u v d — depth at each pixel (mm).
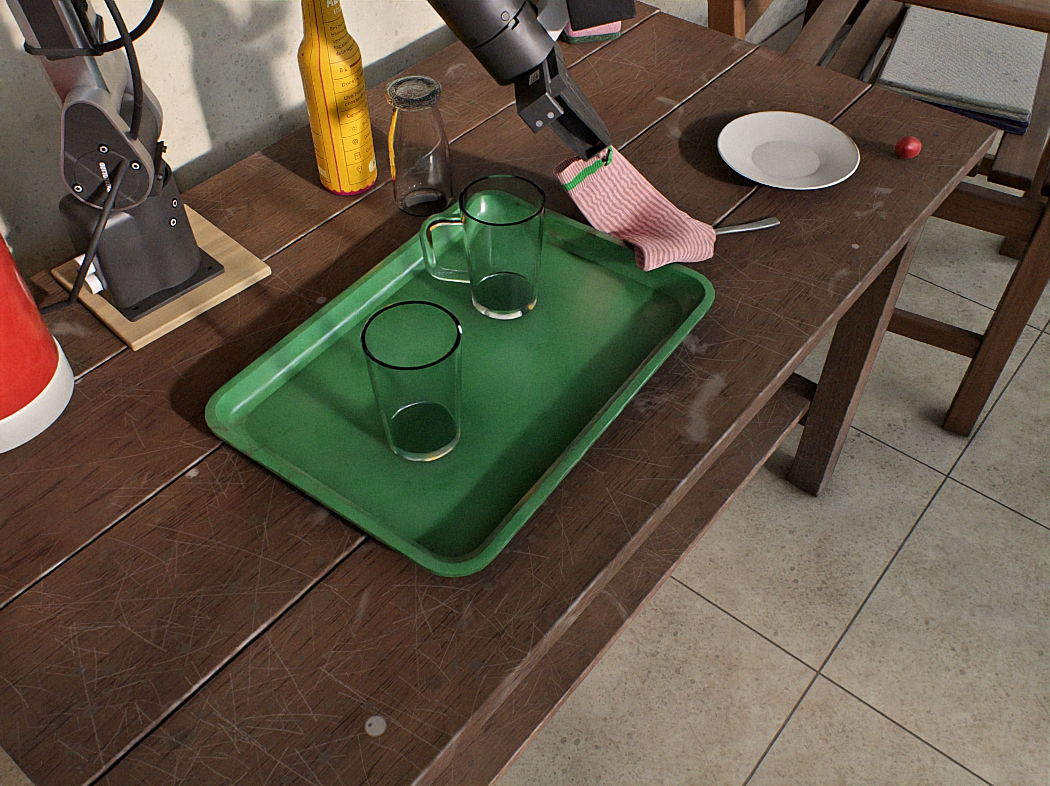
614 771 1111
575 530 644
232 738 546
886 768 1113
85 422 710
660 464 683
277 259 840
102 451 691
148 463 683
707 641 1224
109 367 749
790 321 785
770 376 742
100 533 644
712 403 723
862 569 1298
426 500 657
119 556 629
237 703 561
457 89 1039
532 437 695
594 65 1074
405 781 530
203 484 670
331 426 703
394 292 805
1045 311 1652
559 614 600
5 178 862
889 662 1204
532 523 648
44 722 552
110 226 730
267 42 1017
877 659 1207
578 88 760
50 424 708
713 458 704
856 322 1151
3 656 581
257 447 665
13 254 903
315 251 848
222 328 780
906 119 996
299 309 795
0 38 802
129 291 771
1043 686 1182
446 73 1062
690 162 942
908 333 1399
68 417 714
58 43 643
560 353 755
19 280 661
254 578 618
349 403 718
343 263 836
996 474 1409
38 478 674
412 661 579
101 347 765
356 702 561
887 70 1312
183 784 529
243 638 589
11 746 543
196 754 540
